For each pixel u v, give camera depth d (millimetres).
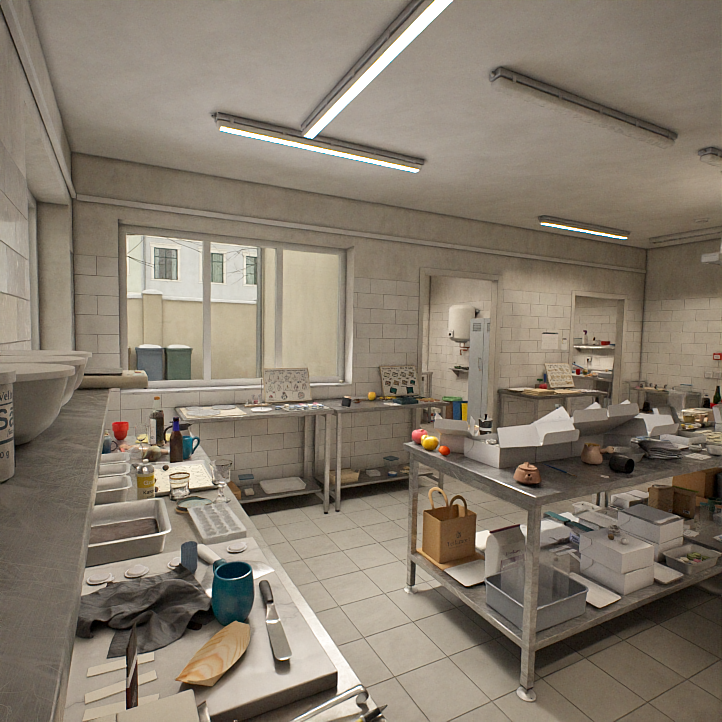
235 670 848
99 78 2407
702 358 6072
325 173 3781
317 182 4013
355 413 4663
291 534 3537
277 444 4304
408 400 4469
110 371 1203
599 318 8292
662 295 6514
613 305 8058
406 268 4833
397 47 1973
